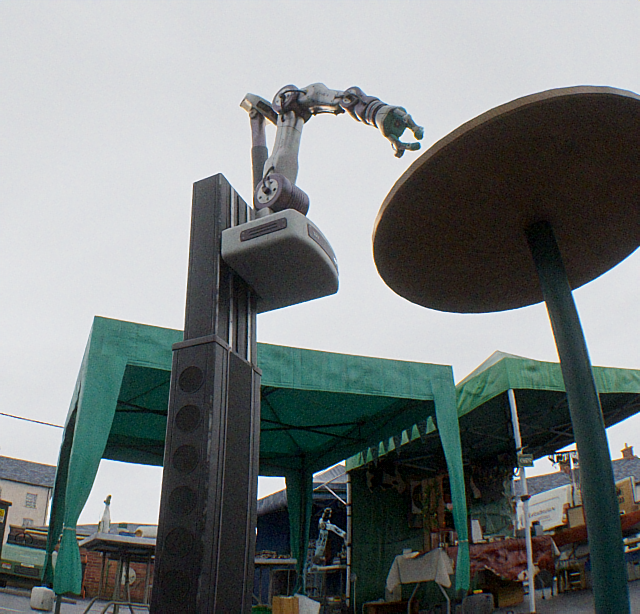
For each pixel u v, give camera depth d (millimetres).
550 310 806
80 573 2969
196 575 832
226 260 1223
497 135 750
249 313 1269
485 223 916
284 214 1177
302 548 5936
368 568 5649
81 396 3686
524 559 4320
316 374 4083
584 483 623
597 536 559
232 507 971
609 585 504
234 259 1217
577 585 4343
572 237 918
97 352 3863
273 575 6405
